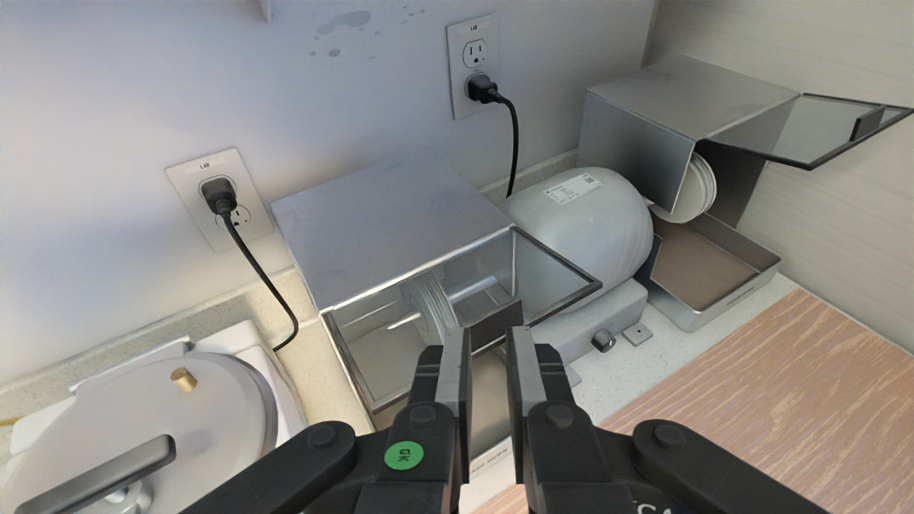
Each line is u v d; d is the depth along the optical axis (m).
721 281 0.626
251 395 0.369
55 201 0.405
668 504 0.074
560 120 0.677
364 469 0.081
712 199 0.553
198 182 0.454
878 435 0.463
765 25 0.546
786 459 0.453
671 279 0.636
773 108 0.478
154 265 0.485
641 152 0.513
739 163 0.597
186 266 0.504
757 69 0.574
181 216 0.470
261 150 0.473
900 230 0.510
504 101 0.513
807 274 0.624
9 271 0.418
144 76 0.386
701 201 0.542
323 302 0.325
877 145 0.497
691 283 0.628
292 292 0.590
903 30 0.442
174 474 0.324
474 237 0.365
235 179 0.471
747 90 0.515
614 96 0.530
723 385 0.516
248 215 0.500
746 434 0.474
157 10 0.365
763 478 0.069
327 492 0.078
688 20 0.627
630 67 0.690
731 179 0.616
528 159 0.690
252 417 0.354
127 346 0.512
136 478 0.285
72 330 0.480
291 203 0.420
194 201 0.462
